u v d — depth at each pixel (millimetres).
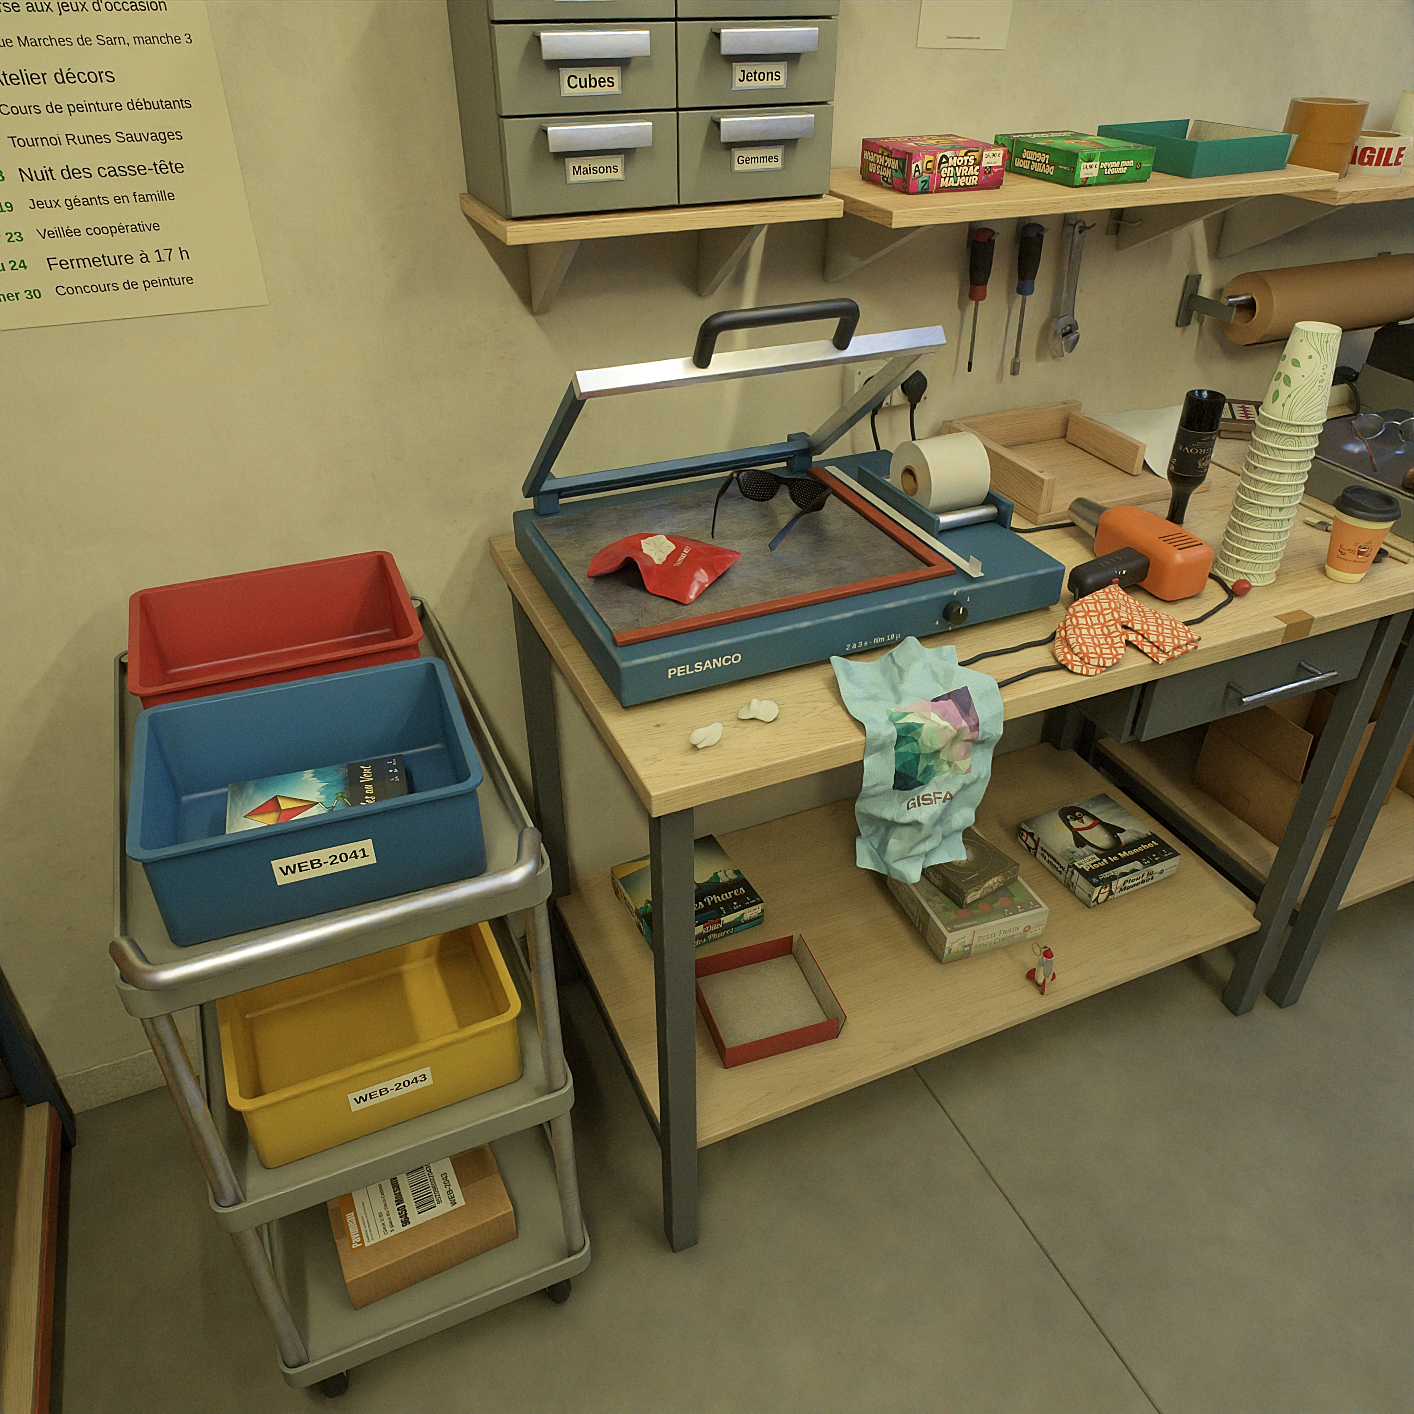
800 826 2147
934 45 1532
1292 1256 1672
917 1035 1734
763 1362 1541
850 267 1566
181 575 1486
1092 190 1424
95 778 1582
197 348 1354
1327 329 1374
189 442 1405
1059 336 1828
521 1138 1658
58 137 1195
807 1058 1697
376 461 1514
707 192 1301
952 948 1837
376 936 1063
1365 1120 1868
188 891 1018
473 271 1439
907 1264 1658
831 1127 1850
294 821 1019
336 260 1367
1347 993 2097
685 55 1215
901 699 1260
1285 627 1434
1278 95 1807
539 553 1442
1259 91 1788
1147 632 1373
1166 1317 1596
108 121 1205
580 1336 1569
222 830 1186
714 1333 1573
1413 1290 1631
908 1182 1768
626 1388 1512
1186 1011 2059
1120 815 2099
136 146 1226
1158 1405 1499
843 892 1997
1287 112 1700
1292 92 1815
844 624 1310
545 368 1544
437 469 1555
